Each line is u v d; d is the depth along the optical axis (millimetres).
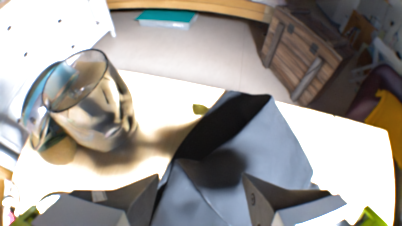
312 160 170
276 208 56
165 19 1569
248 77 1247
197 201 148
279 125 166
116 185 159
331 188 144
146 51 1441
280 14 940
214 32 1611
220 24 1714
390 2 692
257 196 77
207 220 128
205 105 219
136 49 1466
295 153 160
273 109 166
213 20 1768
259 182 90
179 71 1283
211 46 1469
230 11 1279
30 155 166
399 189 479
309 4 2542
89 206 53
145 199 81
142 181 95
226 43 1500
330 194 54
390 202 94
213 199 123
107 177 164
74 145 162
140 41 1541
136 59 1380
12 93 610
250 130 143
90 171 166
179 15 1616
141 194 76
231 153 129
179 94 232
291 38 941
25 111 114
